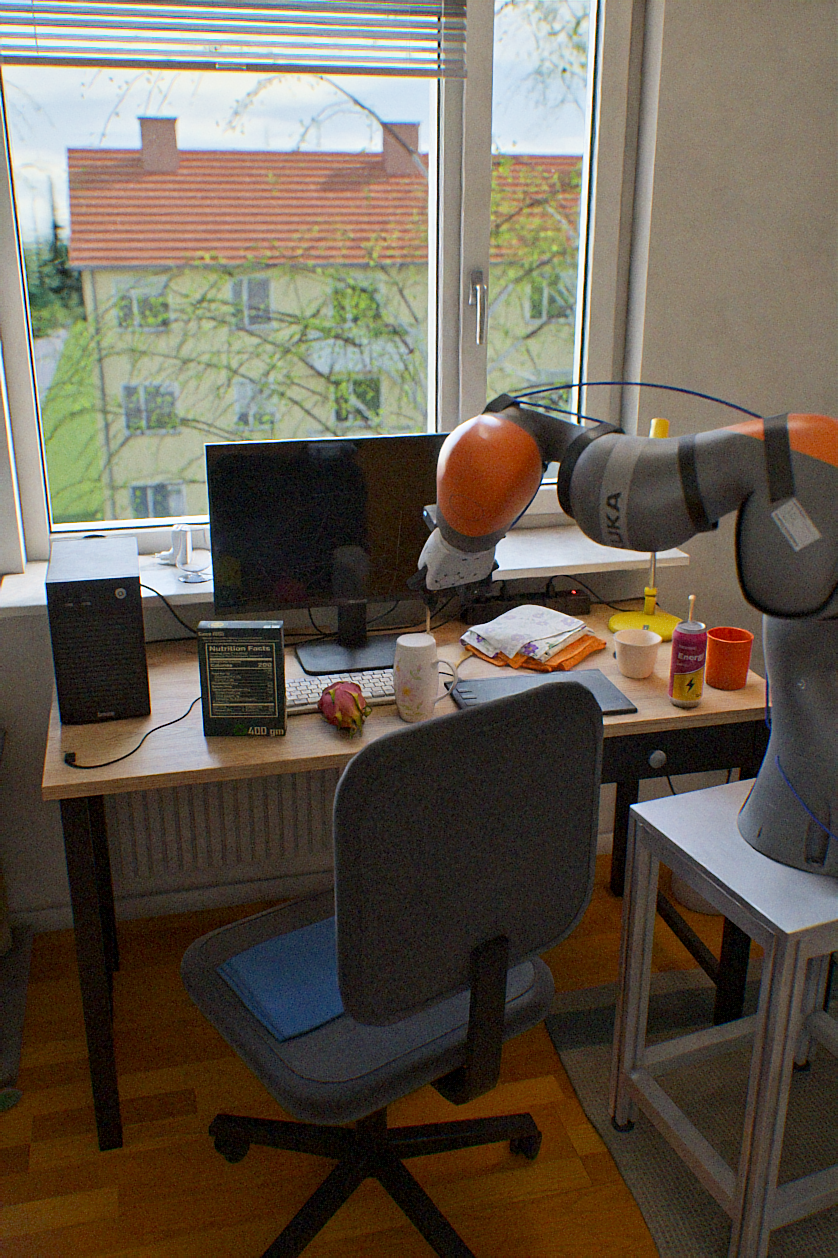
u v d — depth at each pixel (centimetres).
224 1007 164.9
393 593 217.9
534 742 141.6
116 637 188.3
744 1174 166.4
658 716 195.0
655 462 128.8
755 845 169.7
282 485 205.8
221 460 201.7
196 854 253.6
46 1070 217.3
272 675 184.1
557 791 146.2
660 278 246.8
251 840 255.8
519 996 166.5
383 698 199.0
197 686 207.8
